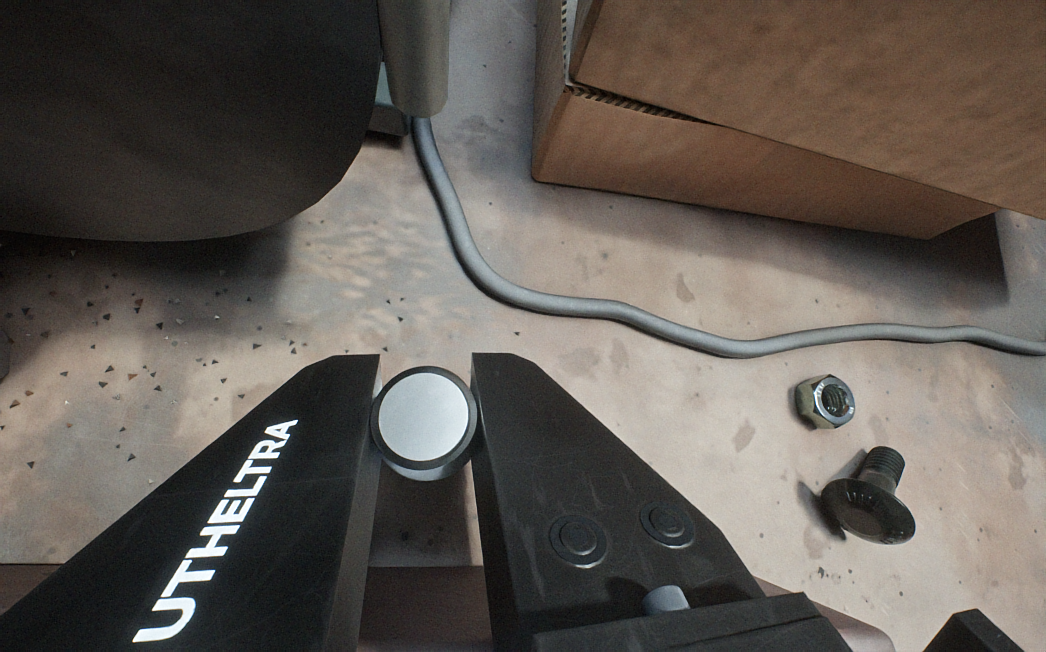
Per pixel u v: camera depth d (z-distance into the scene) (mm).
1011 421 203
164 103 62
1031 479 197
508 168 177
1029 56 109
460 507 142
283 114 63
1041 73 113
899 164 149
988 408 202
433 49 51
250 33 51
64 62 56
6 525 116
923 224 206
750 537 161
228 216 93
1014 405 206
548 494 72
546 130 151
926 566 174
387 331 150
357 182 161
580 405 96
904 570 171
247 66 55
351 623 66
